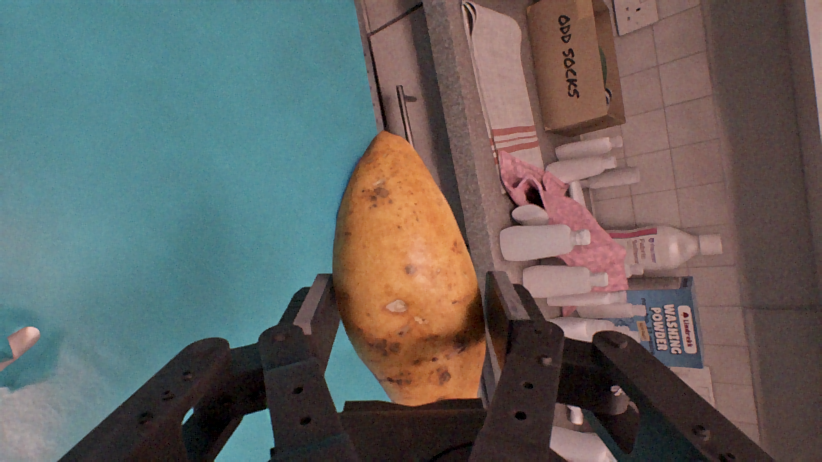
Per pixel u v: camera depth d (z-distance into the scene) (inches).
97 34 13.47
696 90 36.63
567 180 32.23
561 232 23.29
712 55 35.76
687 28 36.20
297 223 18.86
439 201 5.45
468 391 5.74
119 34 13.97
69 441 11.84
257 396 4.21
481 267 25.47
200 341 4.17
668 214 39.70
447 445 3.08
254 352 4.41
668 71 37.60
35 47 12.19
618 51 39.67
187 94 15.56
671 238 36.15
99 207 13.00
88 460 2.91
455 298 5.24
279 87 18.89
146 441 3.12
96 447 3.02
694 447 3.02
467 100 24.42
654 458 3.45
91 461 2.91
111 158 13.40
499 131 26.76
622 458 3.88
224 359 4.08
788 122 33.66
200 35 16.21
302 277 18.76
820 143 26.28
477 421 3.29
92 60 13.28
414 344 5.13
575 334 23.54
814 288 34.60
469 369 5.55
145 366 13.52
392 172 5.27
